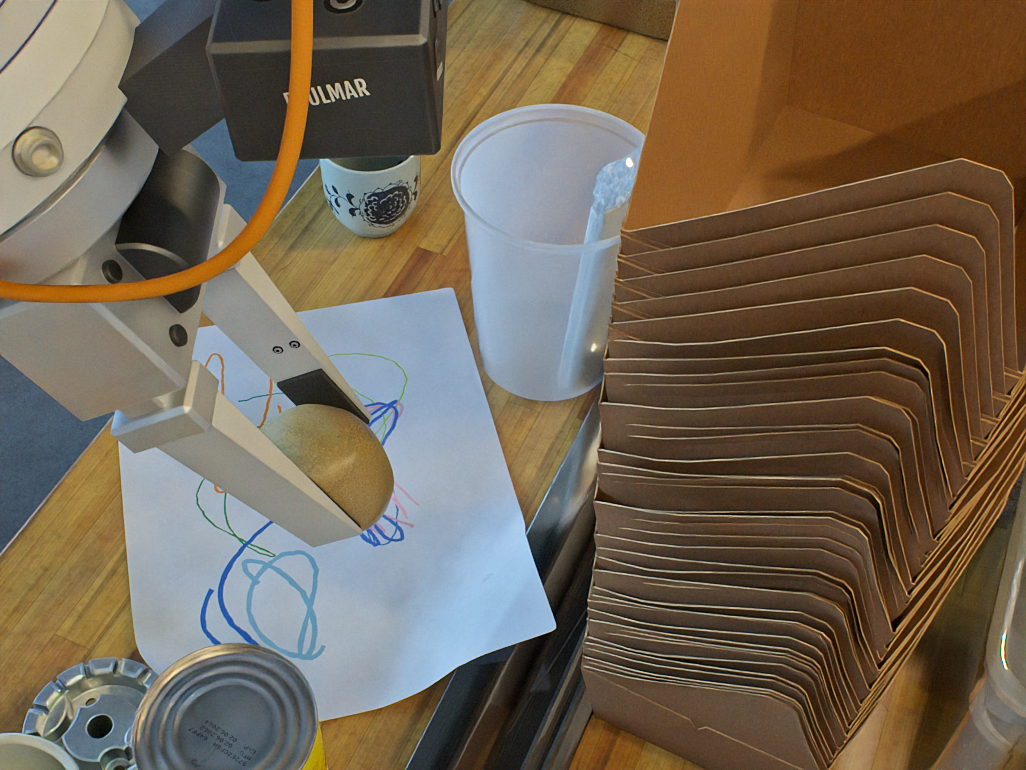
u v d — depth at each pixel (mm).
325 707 648
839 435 384
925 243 318
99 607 680
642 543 487
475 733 621
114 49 298
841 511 413
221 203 381
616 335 409
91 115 291
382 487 428
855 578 432
